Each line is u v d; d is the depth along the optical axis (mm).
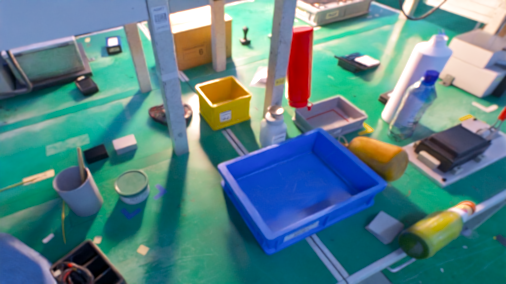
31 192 730
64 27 477
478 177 697
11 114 971
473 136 699
